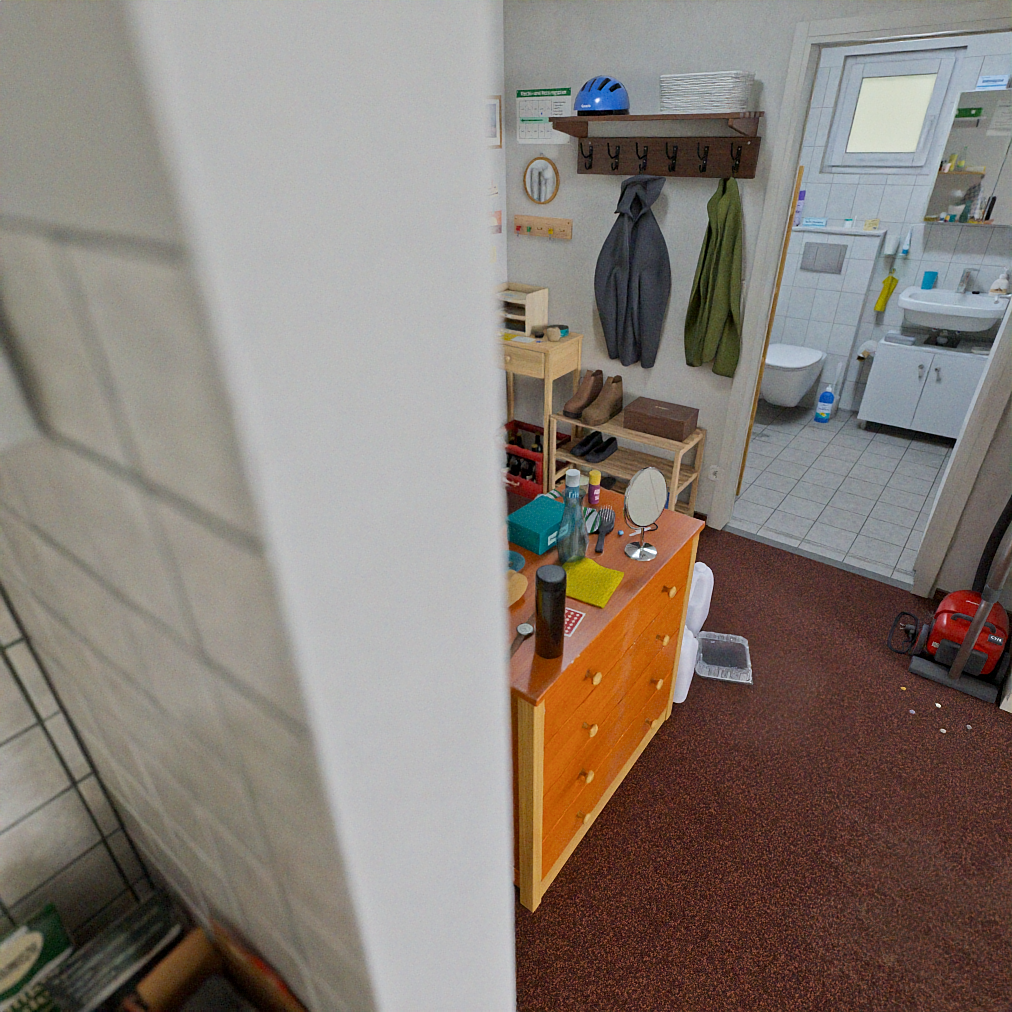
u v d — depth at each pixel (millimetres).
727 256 2657
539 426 3740
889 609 2761
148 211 183
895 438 4183
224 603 278
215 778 417
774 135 2466
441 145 229
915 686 2394
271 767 333
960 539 2653
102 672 495
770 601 2817
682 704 2334
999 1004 1560
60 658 583
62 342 265
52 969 708
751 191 2589
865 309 4282
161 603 332
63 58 177
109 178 188
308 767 299
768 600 2823
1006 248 3743
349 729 287
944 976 1608
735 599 2832
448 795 379
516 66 2966
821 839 1901
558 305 3348
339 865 332
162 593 324
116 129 176
